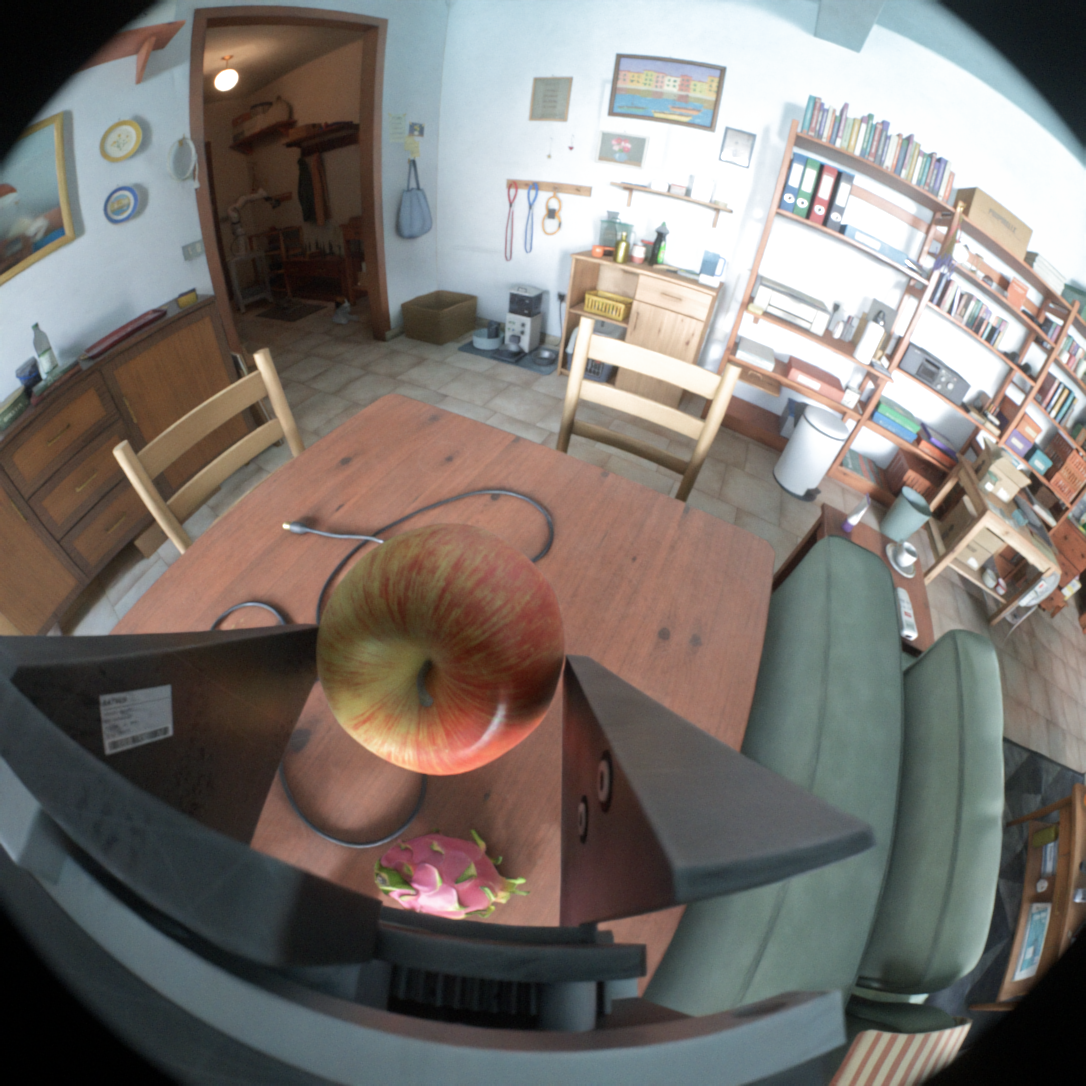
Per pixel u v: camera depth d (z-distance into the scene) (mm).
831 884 239
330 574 475
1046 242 607
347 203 2796
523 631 95
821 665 434
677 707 415
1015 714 1061
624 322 2051
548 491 621
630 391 2269
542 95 1503
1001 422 1343
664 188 1644
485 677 90
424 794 327
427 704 87
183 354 1069
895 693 385
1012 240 685
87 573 929
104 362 763
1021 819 626
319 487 581
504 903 269
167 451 522
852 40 510
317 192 2671
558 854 306
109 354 769
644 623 484
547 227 2169
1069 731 902
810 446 1718
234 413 638
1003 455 1279
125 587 1125
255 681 77
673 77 1181
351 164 2469
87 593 1052
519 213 2163
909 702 418
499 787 345
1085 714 940
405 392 2170
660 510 620
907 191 970
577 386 923
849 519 913
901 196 1074
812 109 888
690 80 1160
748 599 522
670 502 635
